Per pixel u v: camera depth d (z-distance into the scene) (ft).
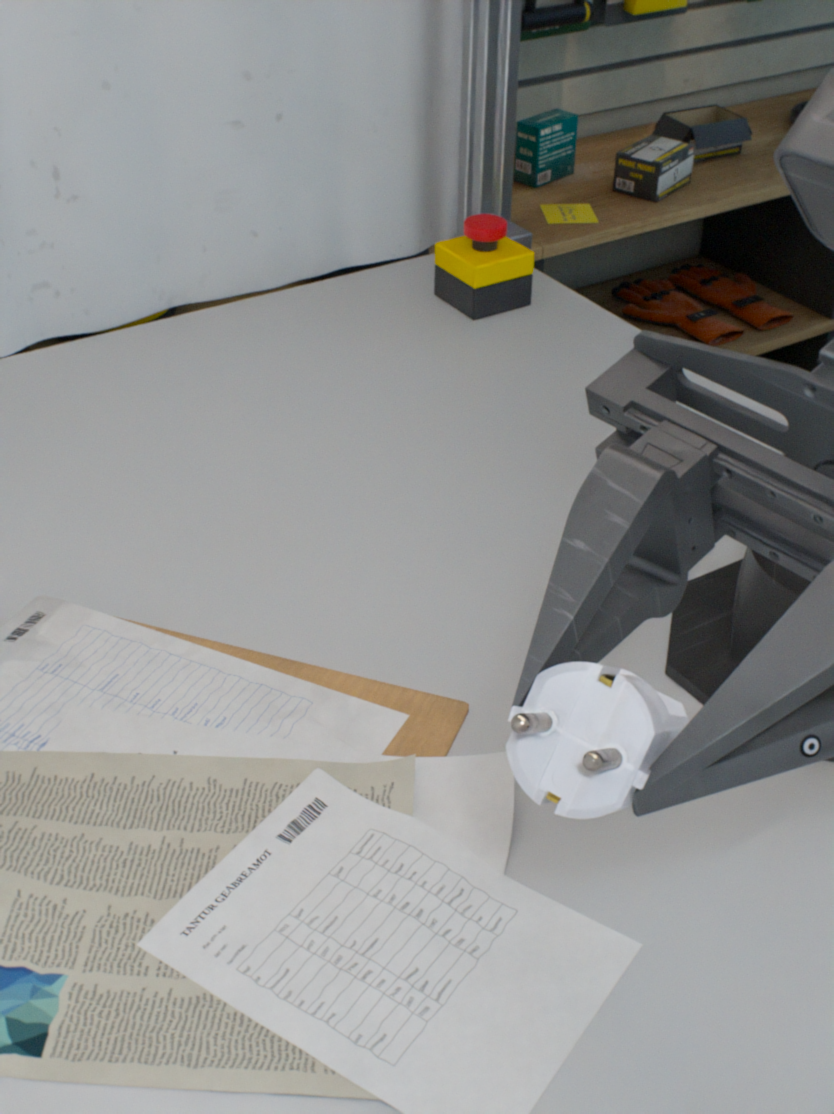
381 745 2.739
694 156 7.559
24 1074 2.142
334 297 4.446
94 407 3.842
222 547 3.304
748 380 1.287
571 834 2.570
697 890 2.466
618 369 1.374
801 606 1.115
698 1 7.804
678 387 1.377
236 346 4.156
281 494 3.497
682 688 2.912
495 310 4.348
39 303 4.109
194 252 4.307
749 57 8.224
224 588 3.171
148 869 2.464
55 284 4.101
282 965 2.301
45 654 2.950
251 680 2.893
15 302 4.041
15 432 3.725
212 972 2.289
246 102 4.133
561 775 1.113
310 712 2.815
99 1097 2.114
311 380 3.990
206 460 3.624
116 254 4.140
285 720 2.794
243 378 3.993
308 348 4.153
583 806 1.108
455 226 4.819
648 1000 2.274
